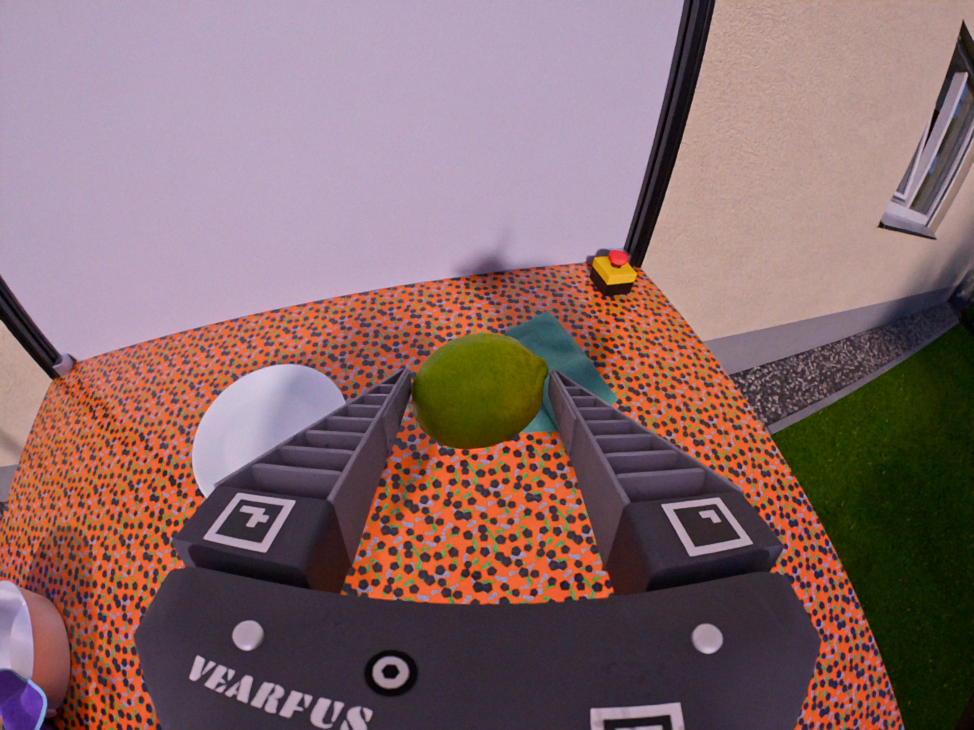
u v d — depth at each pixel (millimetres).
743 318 1395
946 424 1556
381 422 135
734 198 889
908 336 2223
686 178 810
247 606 51
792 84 615
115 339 582
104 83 268
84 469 416
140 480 427
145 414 506
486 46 438
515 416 168
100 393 522
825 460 1435
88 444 448
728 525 75
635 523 80
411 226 649
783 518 439
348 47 389
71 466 413
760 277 1208
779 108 672
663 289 1116
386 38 395
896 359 1977
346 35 375
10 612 202
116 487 411
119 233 444
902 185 1209
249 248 574
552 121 557
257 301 660
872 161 846
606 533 97
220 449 472
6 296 368
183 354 601
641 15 423
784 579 57
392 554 414
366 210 599
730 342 1517
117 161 362
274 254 601
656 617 53
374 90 450
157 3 229
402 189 589
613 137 602
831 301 1559
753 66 579
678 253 1009
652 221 729
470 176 605
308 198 548
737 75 598
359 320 673
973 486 1187
